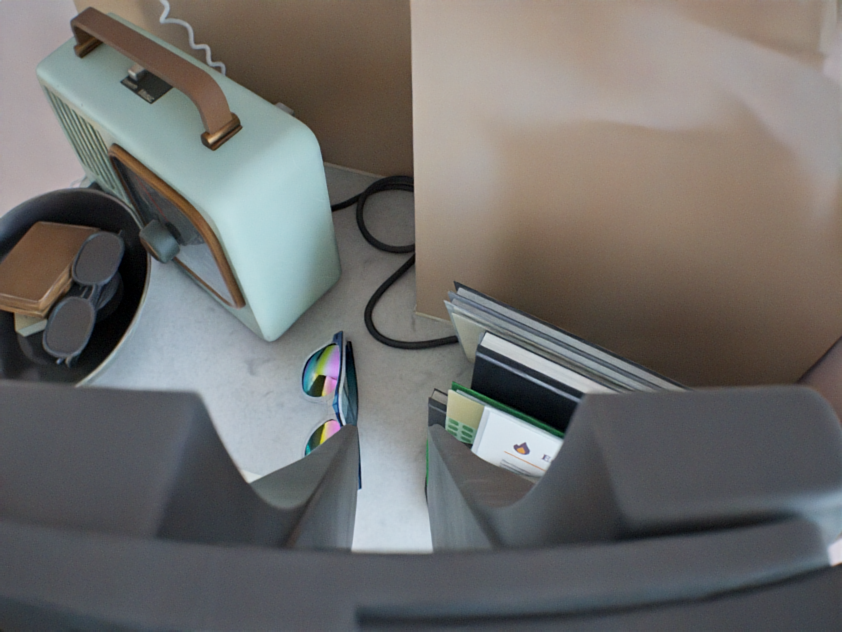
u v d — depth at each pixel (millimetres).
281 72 603
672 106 329
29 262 571
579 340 414
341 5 513
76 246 585
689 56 298
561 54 328
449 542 110
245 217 444
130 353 603
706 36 283
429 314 611
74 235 597
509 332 427
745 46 278
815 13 238
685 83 313
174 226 511
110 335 588
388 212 672
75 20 467
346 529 127
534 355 411
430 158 432
